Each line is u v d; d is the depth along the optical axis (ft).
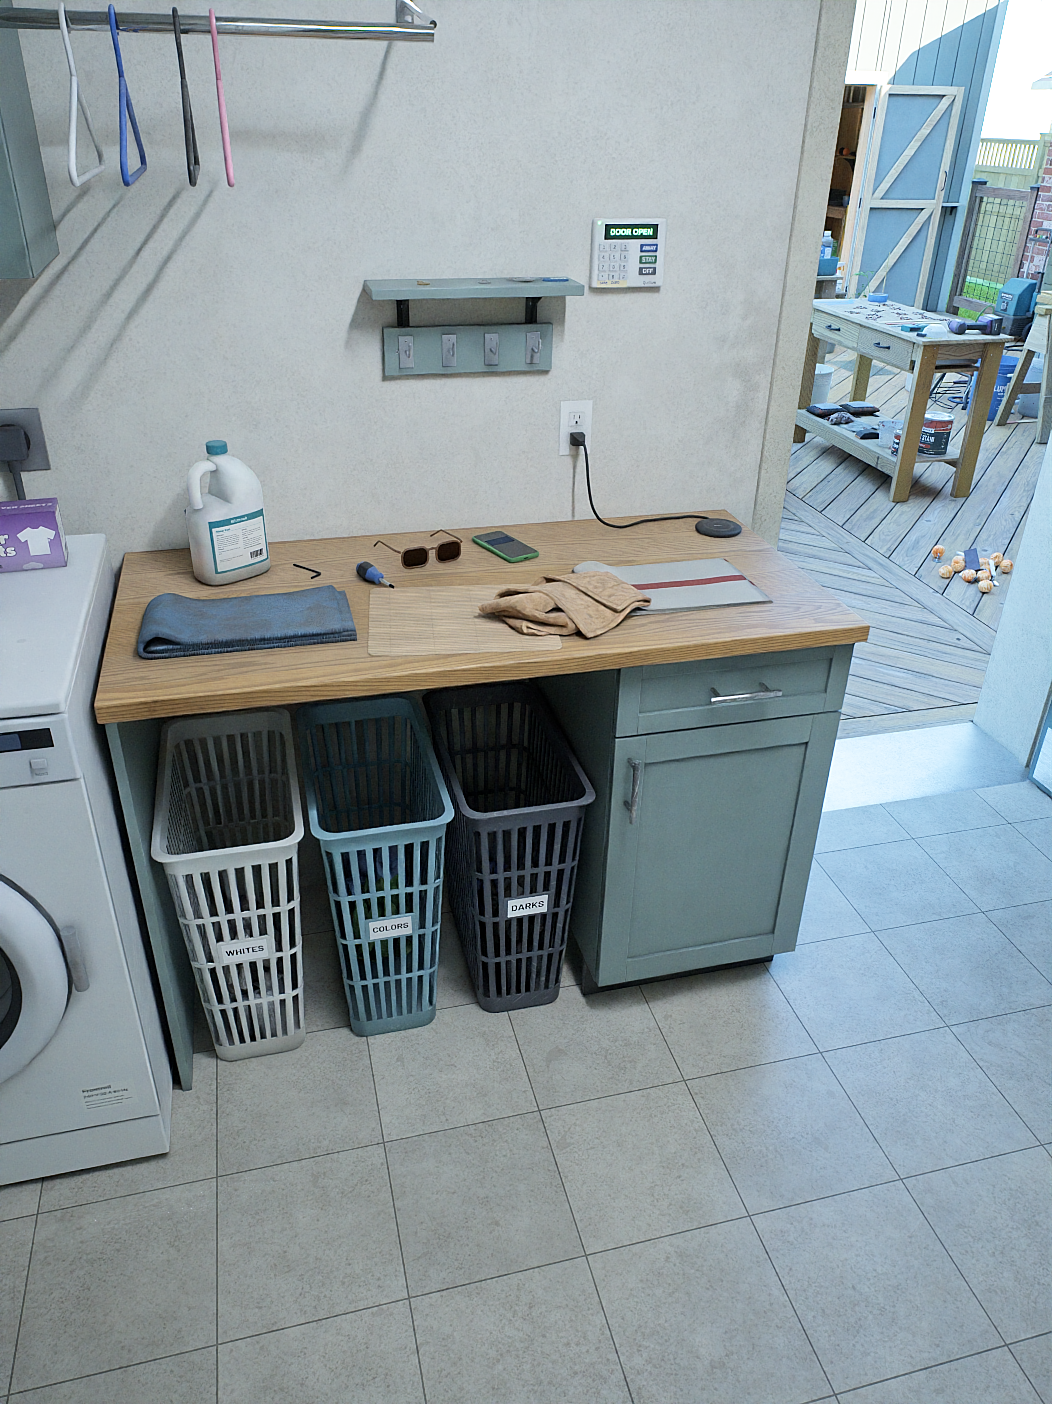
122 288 6.101
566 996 7.531
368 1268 5.740
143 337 6.256
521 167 6.329
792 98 6.531
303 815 8.207
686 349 7.149
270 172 6.005
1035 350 20.385
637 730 6.170
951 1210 6.111
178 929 6.972
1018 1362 5.370
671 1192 6.179
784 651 6.160
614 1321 5.514
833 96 6.537
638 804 6.448
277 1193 6.125
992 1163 6.392
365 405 6.784
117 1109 5.990
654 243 6.672
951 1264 5.823
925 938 8.135
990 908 8.459
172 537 6.883
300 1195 6.117
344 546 7.009
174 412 6.507
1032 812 9.644
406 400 6.835
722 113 6.469
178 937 6.924
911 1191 6.215
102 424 6.435
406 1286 5.657
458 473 7.167
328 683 5.371
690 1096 6.785
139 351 6.288
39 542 5.911
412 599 6.253
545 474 7.332
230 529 6.256
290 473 6.875
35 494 6.535
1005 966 7.882
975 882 8.743
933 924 8.278
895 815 9.562
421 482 7.132
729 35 6.265
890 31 29.956
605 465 7.414
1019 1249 5.908
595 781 6.645
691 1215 6.052
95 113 5.659
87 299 6.083
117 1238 5.864
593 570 6.502
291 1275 5.698
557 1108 6.684
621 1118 6.627
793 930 7.381
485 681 5.604
